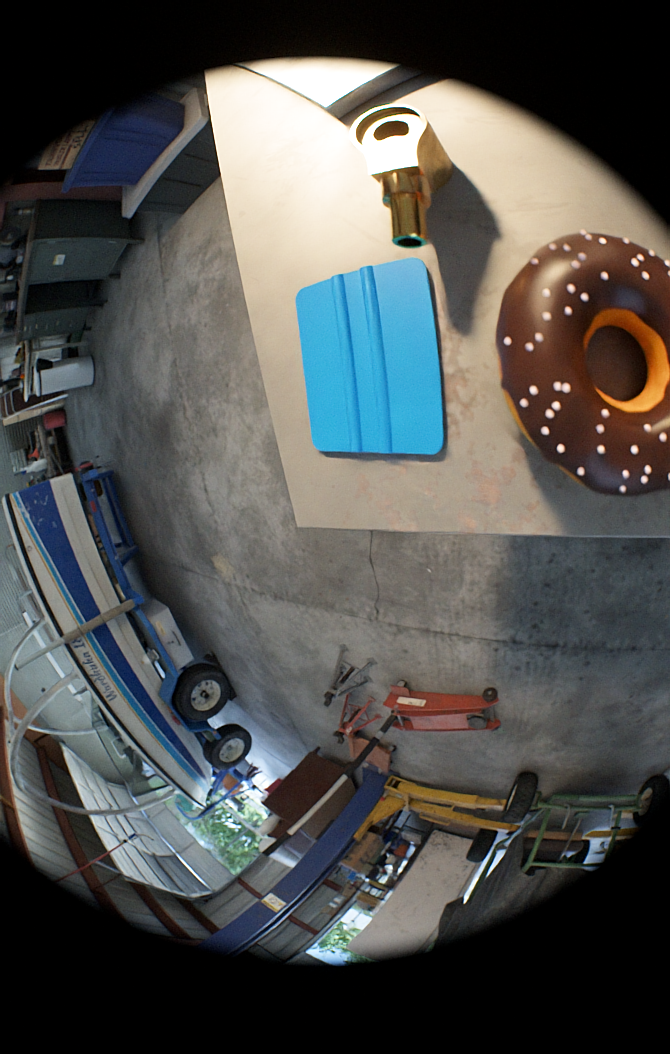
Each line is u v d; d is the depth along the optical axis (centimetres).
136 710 221.7
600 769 75.2
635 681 63.8
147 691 235.9
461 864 133.7
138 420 216.8
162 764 230.7
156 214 128.3
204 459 174.4
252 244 15.9
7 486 392.6
